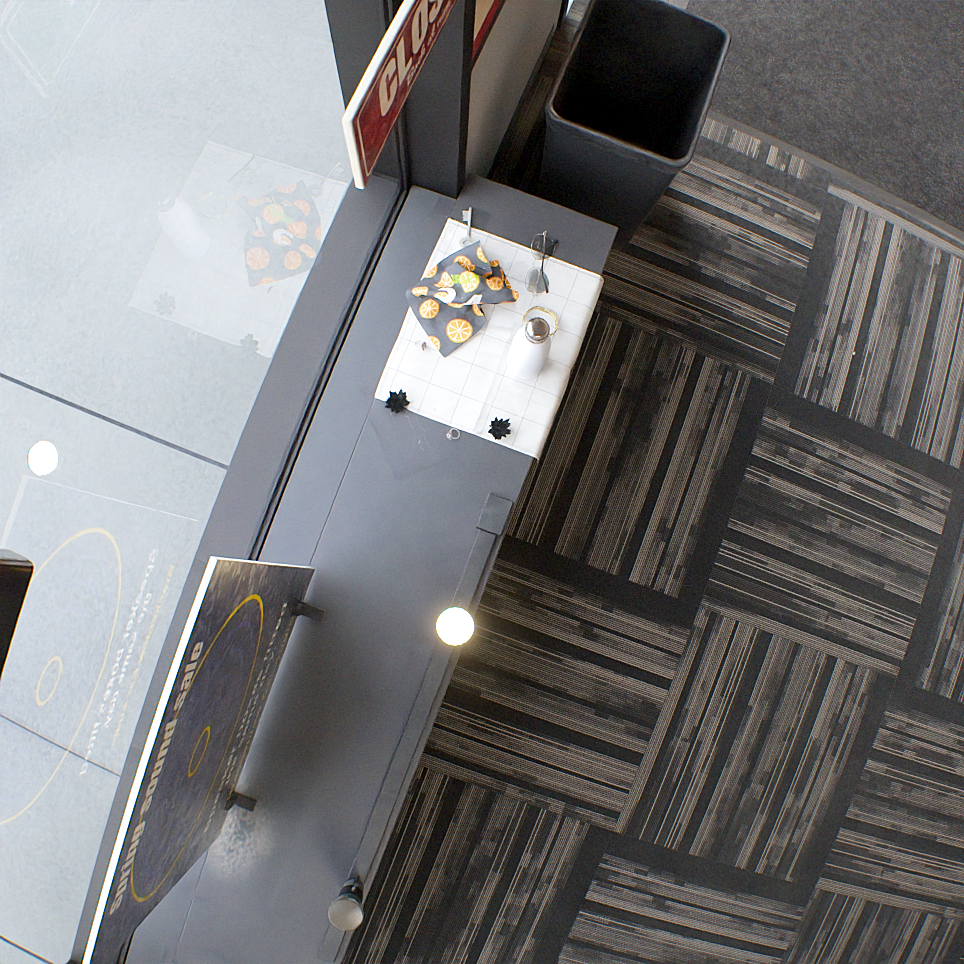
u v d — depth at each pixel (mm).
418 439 1801
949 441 2405
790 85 2477
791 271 2423
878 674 2334
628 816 2268
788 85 2476
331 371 1835
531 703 2284
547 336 1569
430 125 1562
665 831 2269
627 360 2375
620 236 2286
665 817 2272
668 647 2313
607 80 2195
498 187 1857
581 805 2265
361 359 1810
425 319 1812
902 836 2296
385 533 1781
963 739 2330
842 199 2454
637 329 2384
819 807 2293
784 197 2444
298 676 1748
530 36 2011
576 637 2304
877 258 2443
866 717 2322
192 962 1678
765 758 2299
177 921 1685
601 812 2266
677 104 2182
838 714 2319
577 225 1857
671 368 2379
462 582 1764
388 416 1802
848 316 2421
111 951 1020
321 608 1762
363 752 1740
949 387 2420
